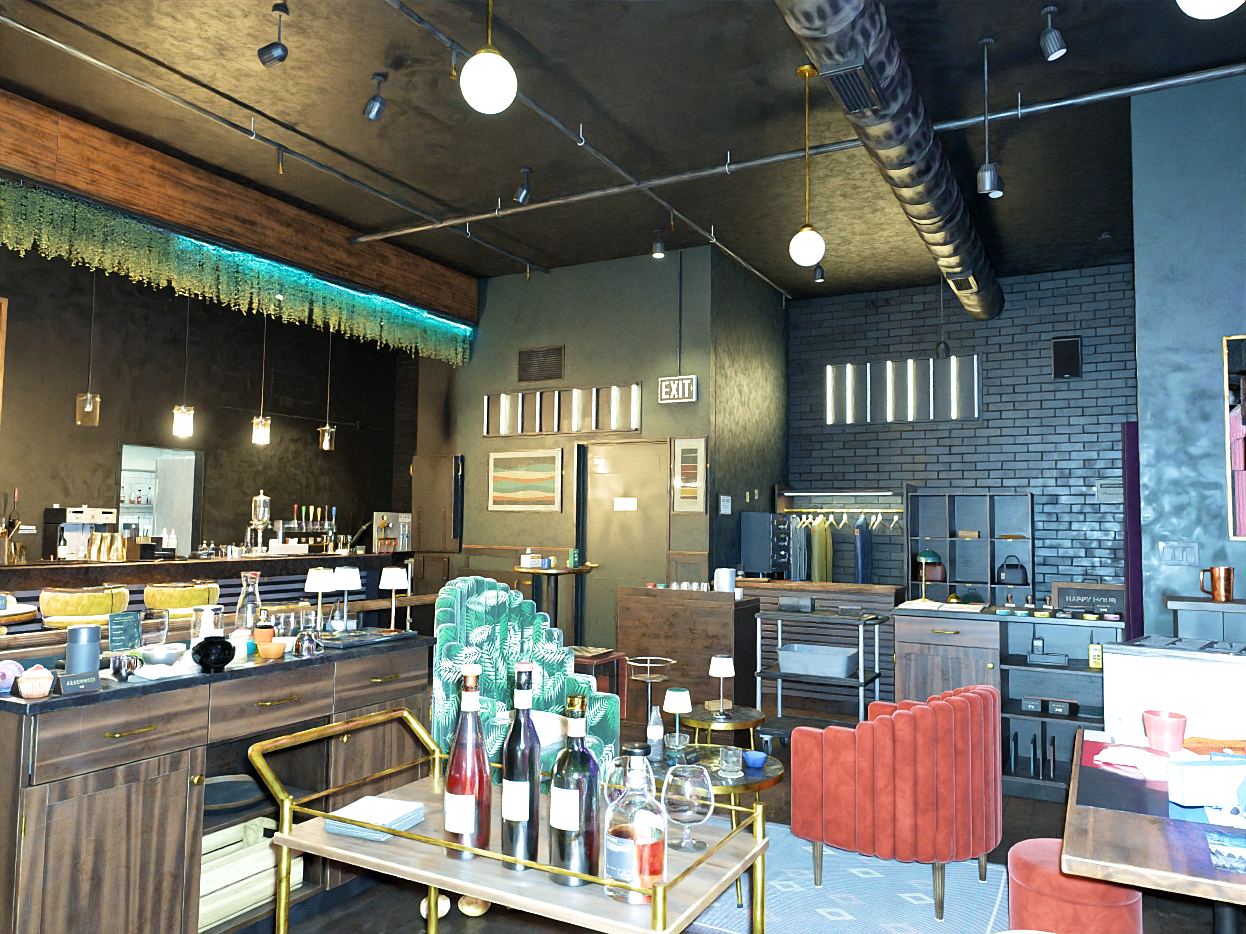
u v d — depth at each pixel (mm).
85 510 7443
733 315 7447
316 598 6799
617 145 5215
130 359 8168
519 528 7755
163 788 2493
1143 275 4342
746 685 5376
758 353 7978
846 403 8439
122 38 4118
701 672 5295
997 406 7805
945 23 3907
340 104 4745
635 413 7258
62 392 7626
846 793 3129
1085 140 5066
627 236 6870
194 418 8734
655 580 7182
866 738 3095
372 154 5390
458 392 8181
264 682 2792
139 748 2427
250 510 9288
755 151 5274
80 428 7755
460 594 3831
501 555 7821
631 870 1301
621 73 4379
